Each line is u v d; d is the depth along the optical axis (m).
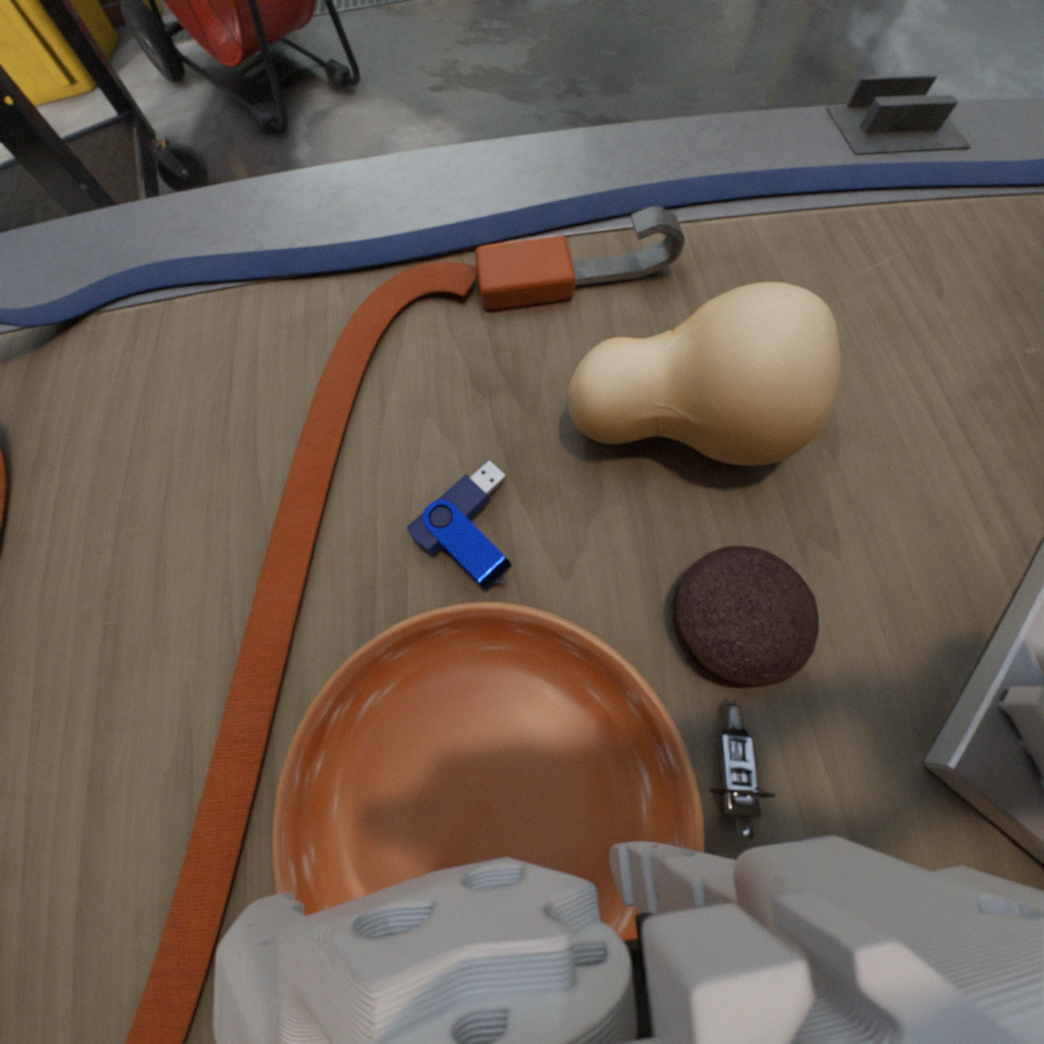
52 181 0.645
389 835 0.179
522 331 0.265
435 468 0.240
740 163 0.300
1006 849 0.175
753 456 0.195
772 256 0.275
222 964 0.059
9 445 0.257
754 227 0.283
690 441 0.208
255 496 0.239
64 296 0.284
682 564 0.219
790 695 0.198
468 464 0.240
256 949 0.058
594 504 0.230
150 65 1.401
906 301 0.261
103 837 0.191
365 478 0.240
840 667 0.201
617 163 0.303
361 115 1.240
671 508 0.227
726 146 0.305
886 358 0.250
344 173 0.312
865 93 0.305
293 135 1.227
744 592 0.190
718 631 0.187
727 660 0.184
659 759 0.175
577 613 0.214
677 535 0.223
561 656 0.194
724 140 0.308
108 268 0.296
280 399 0.257
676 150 0.306
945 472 0.227
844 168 0.292
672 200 0.287
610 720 0.189
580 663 0.191
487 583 0.209
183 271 0.287
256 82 1.324
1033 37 1.285
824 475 0.230
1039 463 0.227
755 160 0.300
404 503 0.234
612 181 0.298
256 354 0.268
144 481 0.245
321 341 0.269
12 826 0.193
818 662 0.202
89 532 0.237
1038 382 0.242
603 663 0.181
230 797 0.190
